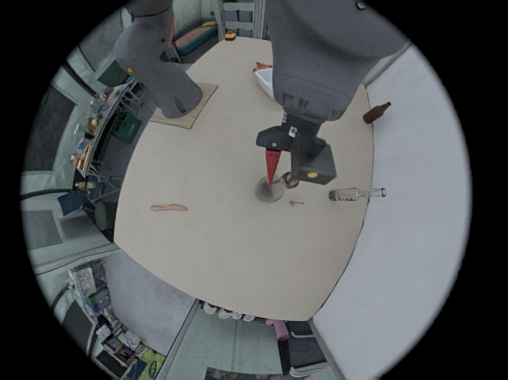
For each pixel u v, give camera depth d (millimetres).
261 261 462
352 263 436
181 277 458
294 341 533
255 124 482
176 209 460
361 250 414
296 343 513
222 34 831
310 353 405
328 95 76
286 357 385
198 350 388
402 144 274
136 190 472
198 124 483
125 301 1241
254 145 479
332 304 400
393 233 275
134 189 472
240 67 498
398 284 160
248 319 707
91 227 786
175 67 270
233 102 487
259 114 484
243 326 734
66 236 381
